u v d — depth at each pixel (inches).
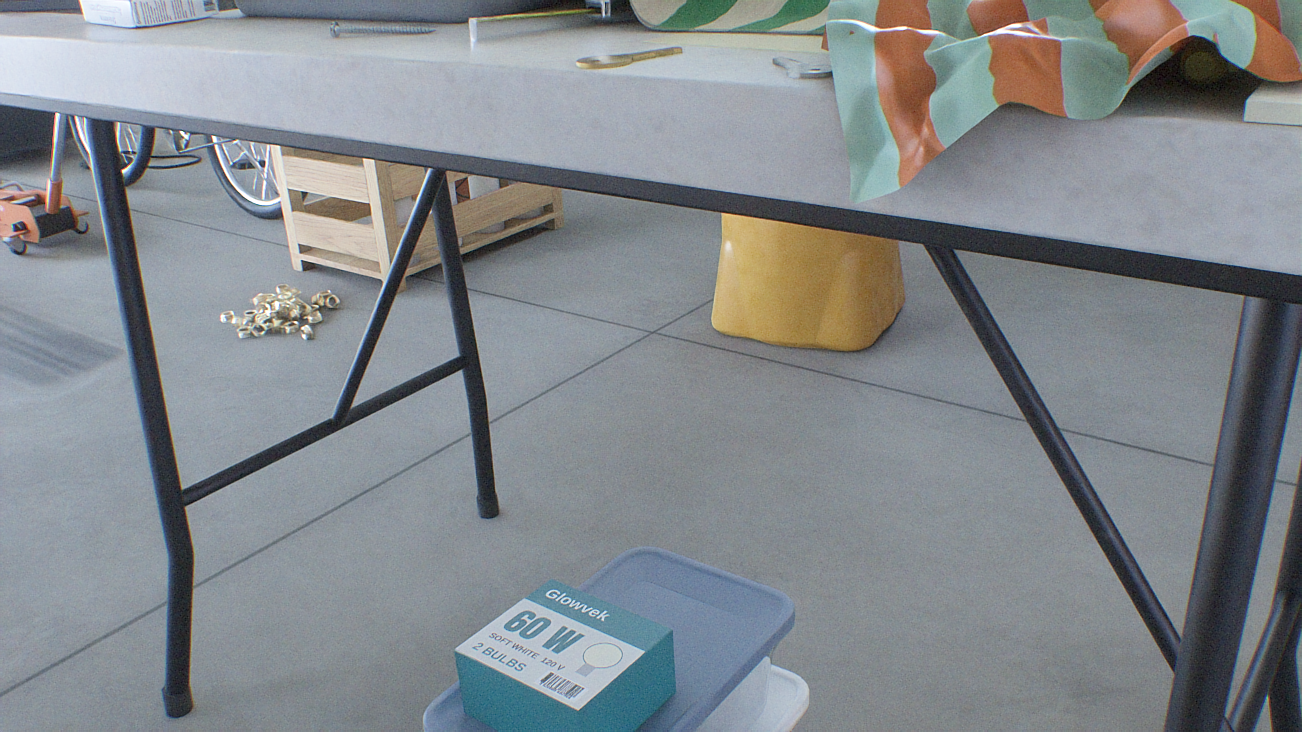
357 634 52.99
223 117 25.99
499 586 55.97
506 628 34.38
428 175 40.21
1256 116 13.13
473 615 53.89
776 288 79.06
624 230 109.25
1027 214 15.15
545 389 76.90
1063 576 53.99
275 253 109.05
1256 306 17.76
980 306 29.10
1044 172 14.80
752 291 80.46
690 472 65.35
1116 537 29.09
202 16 30.93
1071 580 53.65
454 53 21.87
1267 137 13.02
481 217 102.27
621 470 66.00
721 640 37.14
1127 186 14.21
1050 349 78.21
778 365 78.31
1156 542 56.09
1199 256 13.99
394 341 86.43
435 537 60.43
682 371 78.33
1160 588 52.63
